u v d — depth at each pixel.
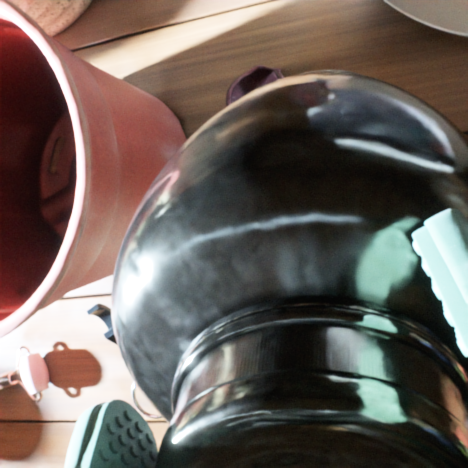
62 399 0.478
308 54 0.399
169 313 0.164
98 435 0.147
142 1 0.435
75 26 0.454
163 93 0.434
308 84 0.186
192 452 0.137
